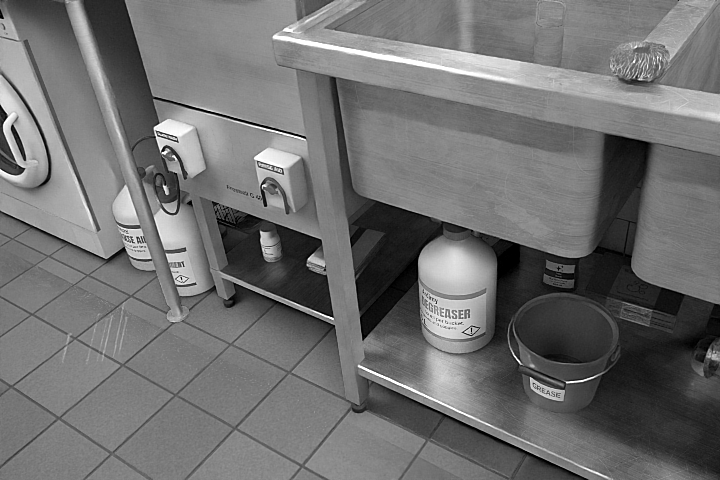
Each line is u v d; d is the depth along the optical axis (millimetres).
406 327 1633
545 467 1491
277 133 1418
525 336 1439
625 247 1779
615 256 1691
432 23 1421
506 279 1736
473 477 1487
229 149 1539
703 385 1425
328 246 1359
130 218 2035
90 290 2107
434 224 1978
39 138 1973
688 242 974
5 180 2189
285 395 1713
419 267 1487
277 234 1887
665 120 814
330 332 1873
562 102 876
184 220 1933
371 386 1711
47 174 2084
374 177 1259
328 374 1755
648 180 966
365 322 1892
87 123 2002
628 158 1121
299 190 1436
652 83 881
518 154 1053
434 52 1019
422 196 1218
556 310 1443
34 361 1886
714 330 1532
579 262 1762
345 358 1544
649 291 1583
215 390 1746
